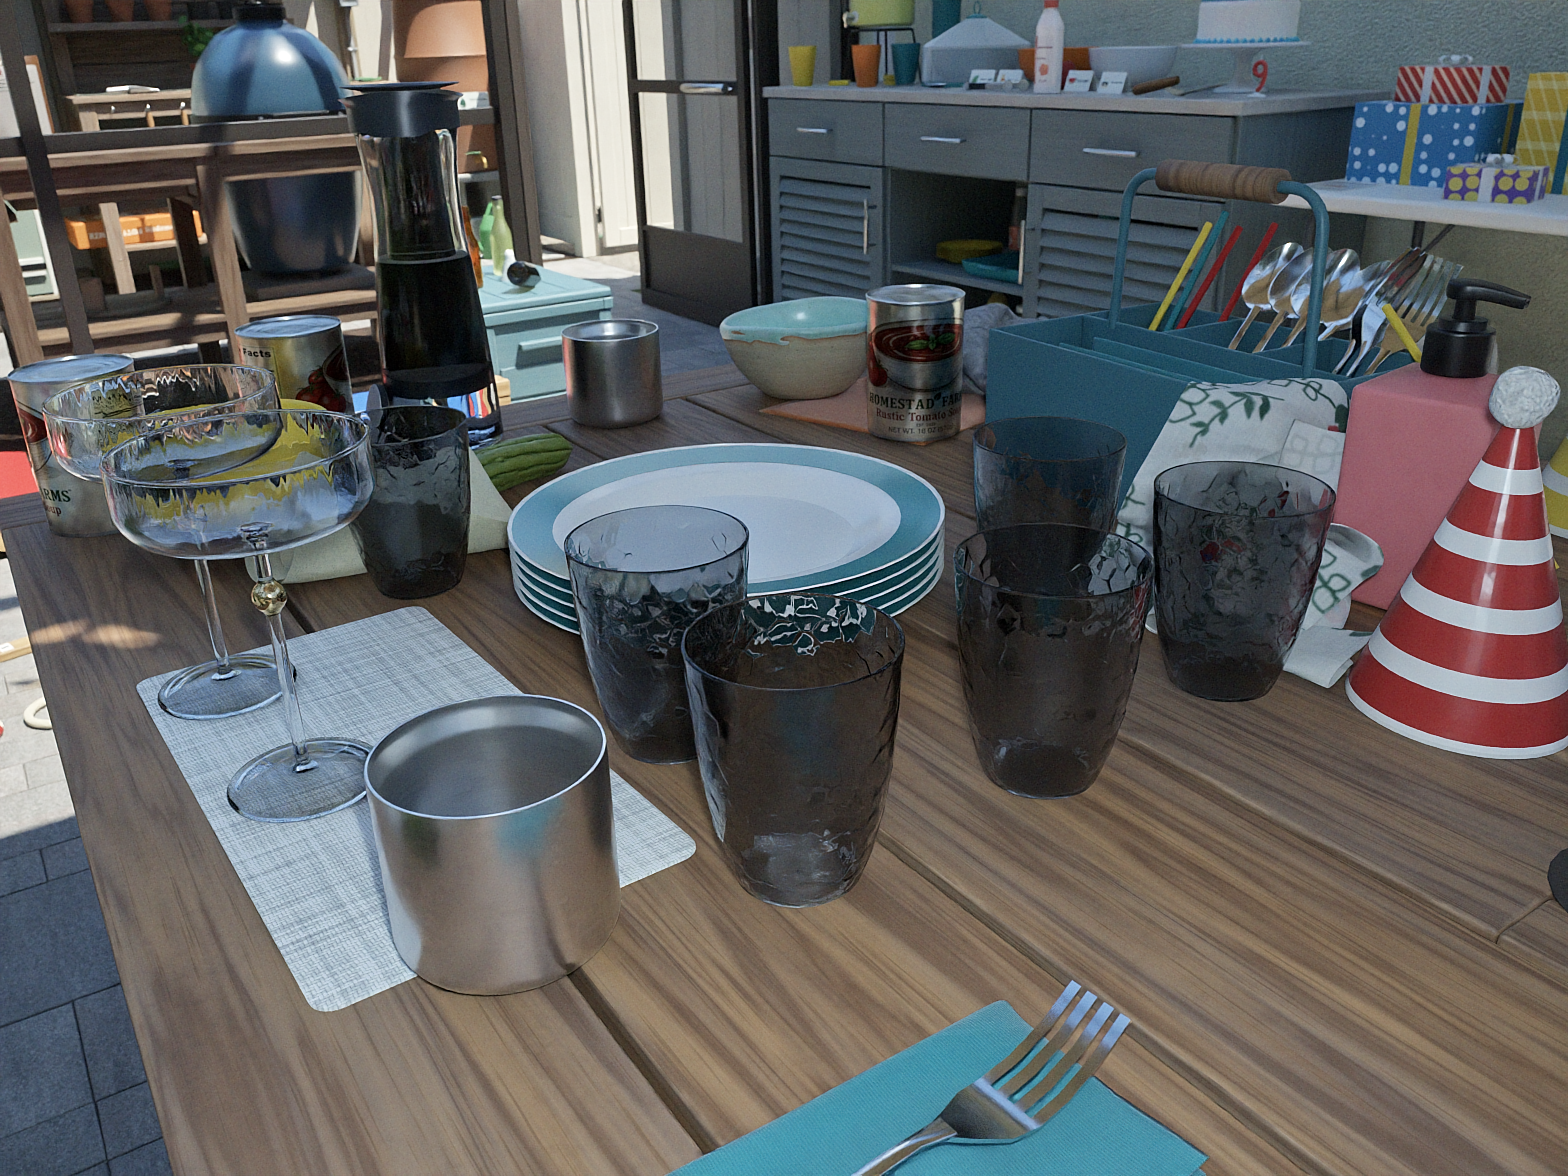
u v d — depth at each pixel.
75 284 3.438
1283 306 0.937
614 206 6.632
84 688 0.680
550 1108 0.403
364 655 0.704
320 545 0.781
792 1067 0.417
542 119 6.785
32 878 1.764
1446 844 0.518
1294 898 0.488
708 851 0.529
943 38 3.667
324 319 1.026
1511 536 0.566
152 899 0.508
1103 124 2.986
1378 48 2.991
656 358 1.103
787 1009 0.442
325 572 0.791
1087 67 3.467
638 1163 0.382
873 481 0.808
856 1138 0.386
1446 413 0.664
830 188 3.943
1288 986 0.444
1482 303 2.934
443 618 0.751
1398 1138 0.382
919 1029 0.431
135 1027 0.442
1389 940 0.464
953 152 3.434
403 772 0.469
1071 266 3.173
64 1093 1.395
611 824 0.458
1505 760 0.575
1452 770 0.569
